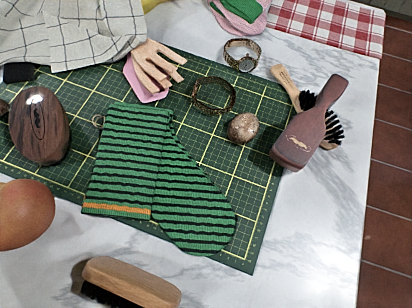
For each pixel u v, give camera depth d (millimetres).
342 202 382
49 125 352
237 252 344
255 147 405
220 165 390
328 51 497
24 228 284
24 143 341
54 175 368
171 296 288
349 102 453
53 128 352
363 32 521
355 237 364
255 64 446
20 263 325
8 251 329
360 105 453
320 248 355
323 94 379
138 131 391
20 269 322
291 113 434
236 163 393
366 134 430
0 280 316
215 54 476
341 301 331
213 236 344
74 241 338
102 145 378
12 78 415
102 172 367
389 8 1759
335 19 531
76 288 318
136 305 285
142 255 337
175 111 421
